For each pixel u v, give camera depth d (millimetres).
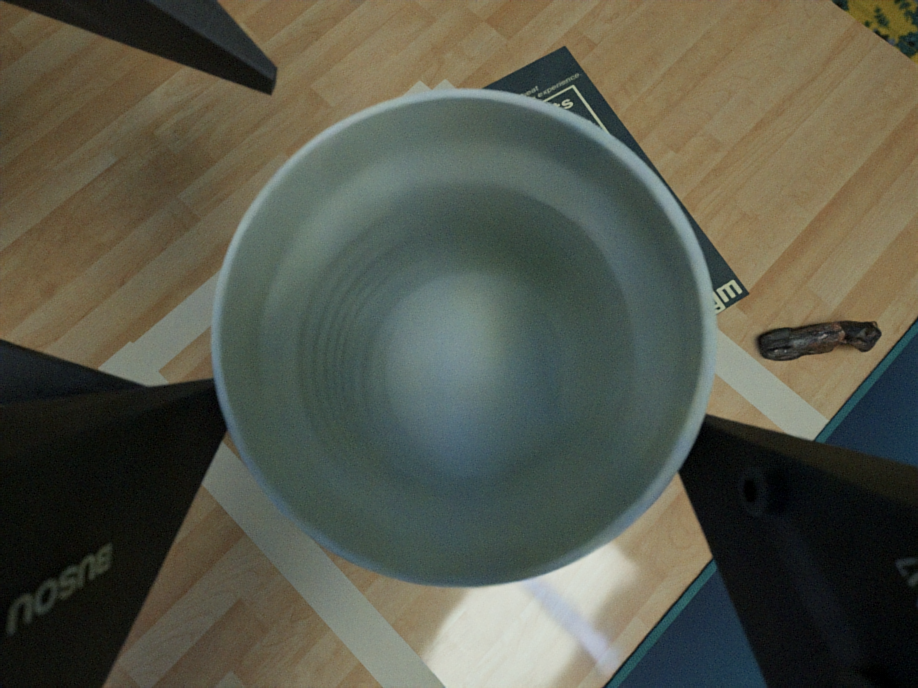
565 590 321
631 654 314
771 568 72
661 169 383
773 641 70
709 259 331
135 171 373
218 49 97
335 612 315
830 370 354
